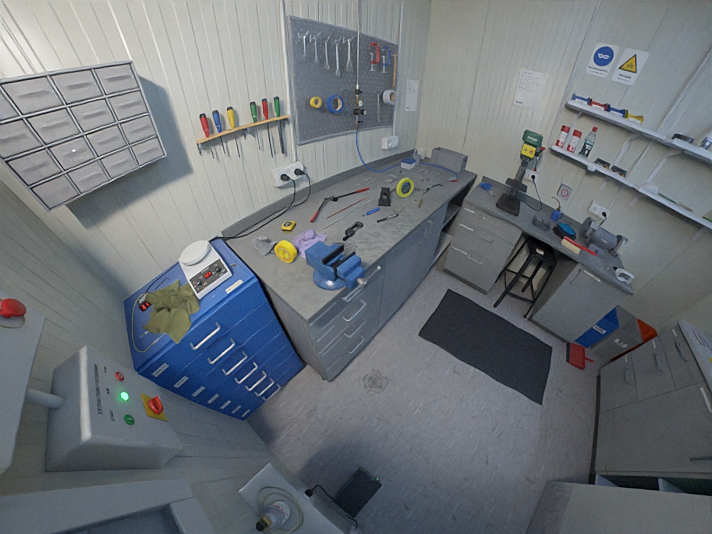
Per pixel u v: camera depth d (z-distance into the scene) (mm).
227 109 629
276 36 587
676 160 627
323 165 1280
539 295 1557
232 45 500
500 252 1545
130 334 524
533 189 1509
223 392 832
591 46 635
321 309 740
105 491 100
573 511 519
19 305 133
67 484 113
